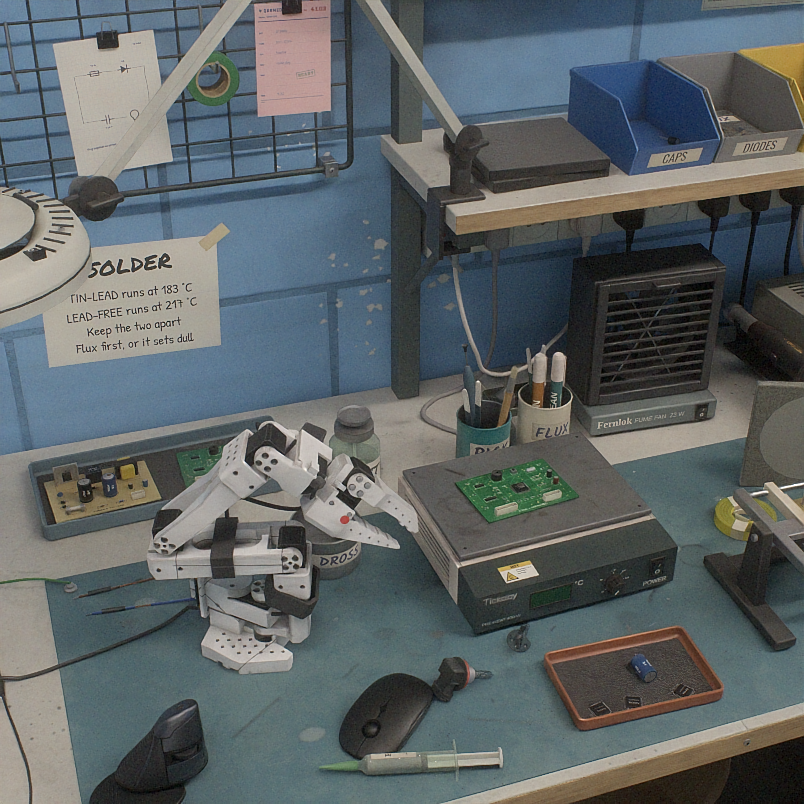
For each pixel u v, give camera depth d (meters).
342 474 1.139
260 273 1.550
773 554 1.361
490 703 1.192
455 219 1.300
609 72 1.486
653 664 1.231
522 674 1.225
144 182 1.442
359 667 1.233
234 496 1.132
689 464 1.527
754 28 1.604
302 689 1.207
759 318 1.684
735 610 1.304
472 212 1.303
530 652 1.251
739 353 1.649
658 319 1.533
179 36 1.372
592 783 1.128
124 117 1.368
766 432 1.446
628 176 1.386
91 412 1.571
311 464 1.116
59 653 1.248
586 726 1.157
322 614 1.298
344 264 1.581
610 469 1.400
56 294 0.922
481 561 1.280
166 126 1.389
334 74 1.451
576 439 1.450
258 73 1.392
